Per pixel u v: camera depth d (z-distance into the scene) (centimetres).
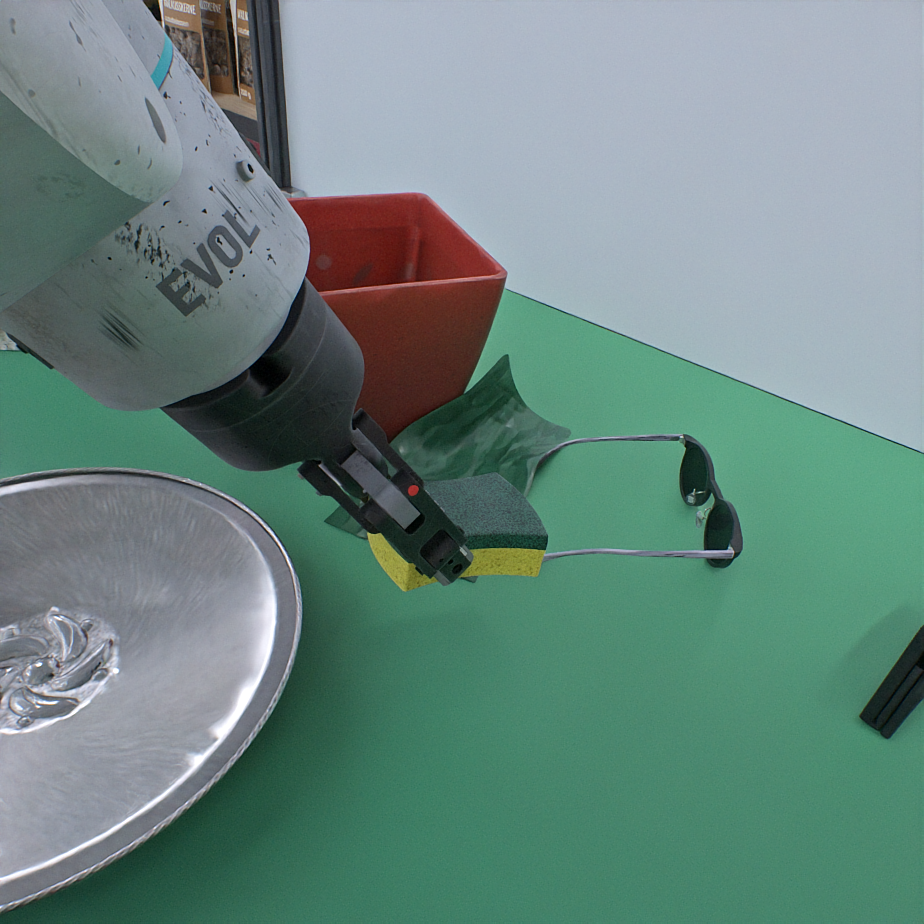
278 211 24.1
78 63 9.8
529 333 83.5
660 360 80.9
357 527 55.7
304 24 94.2
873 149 62.0
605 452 66.3
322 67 95.5
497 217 88.7
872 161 62.4
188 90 20.9
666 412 72.5
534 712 44.5
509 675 46.4
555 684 46.2
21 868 32.0
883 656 50.1
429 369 58.1
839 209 65.5
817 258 68.4
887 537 60.0
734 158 69.1
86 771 36.9
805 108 63.8
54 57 9.4
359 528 55.7
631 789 41.1
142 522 50.2
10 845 33.1
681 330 80.1
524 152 82.5
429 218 66.8
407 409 60.8
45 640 44.5
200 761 36.3
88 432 62.8
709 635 50.3
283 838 37.5
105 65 10.5
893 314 66.5
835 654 49.9
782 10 61.7
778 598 53.6
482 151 85.9
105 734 39.0
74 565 48.0
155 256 20.5
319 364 27.3
